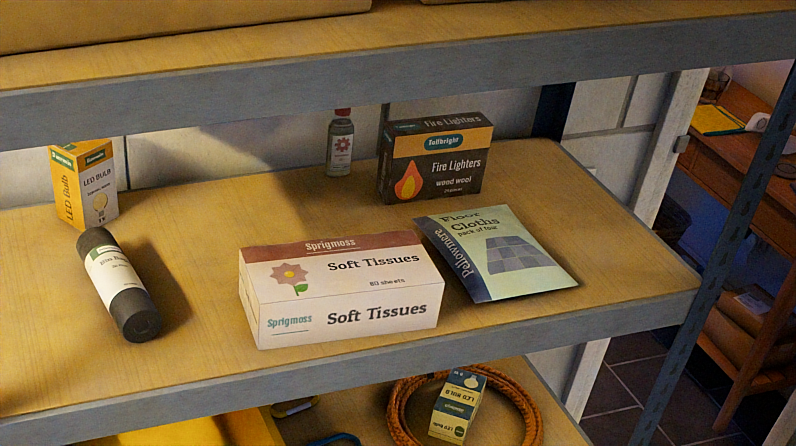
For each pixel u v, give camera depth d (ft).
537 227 4.223
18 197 4.340
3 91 2.474
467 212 4.185
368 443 5.043
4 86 2.476
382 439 5.066
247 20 2.764
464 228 4.032
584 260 4.045
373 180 4.487
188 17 2.698
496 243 3.935
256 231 4.151
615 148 5.200
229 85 2.618
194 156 4.463
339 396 5.302
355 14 2.876
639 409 9.929
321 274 3.542
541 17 2.898
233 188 4.409
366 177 4.506
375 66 2.709
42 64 2.577
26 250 4.018
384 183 4.290
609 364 10.440
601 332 3.892
